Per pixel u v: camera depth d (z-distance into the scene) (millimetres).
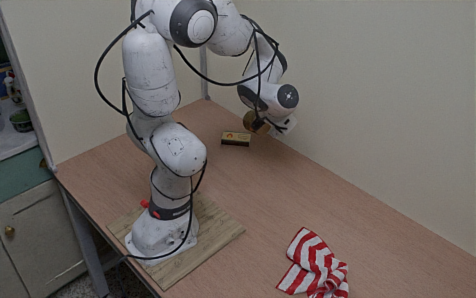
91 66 1410
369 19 1118
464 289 1098
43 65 1291
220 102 1811
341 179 1442
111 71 1474
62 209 1691
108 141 1602
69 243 1801
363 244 1215
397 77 1129
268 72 1167
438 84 1052
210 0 861
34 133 1477
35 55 1260
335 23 1203
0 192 1450
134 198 1356
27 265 1678
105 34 1393
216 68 1728
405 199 1283
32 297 1774
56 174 1445
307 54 1330
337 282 1060
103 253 1977
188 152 953
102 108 1518
